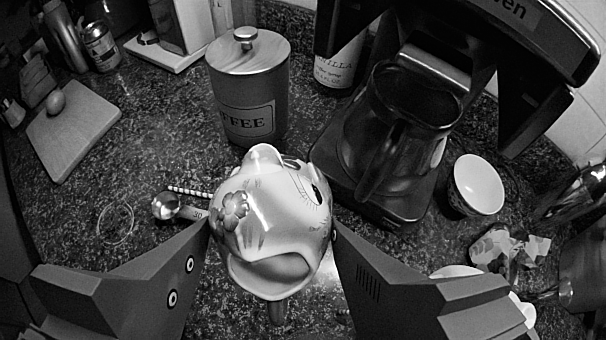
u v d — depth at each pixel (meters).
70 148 0.328
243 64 0.246
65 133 0.344
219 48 0.261
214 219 0.092
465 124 0.383
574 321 0.216
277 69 0.253
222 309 0.253
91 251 0.267
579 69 0.062
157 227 0.294
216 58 0.251
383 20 0.259
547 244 0.223
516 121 0.122
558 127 0.262
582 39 0.050
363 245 0.098
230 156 0.351
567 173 0.230
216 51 0.258
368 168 0.201
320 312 0.258
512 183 0.357
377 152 0.191
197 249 0.102
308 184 0.108
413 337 0.057
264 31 0.283
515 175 0.366
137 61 0.467
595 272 0.173
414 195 0.288
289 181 0.099
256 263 0.140
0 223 0.646
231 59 0.250
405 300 0.063
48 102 0.331
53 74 0.428
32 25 0.775
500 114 0.153
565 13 0.051
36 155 0.335
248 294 0.264
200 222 0.111
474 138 0.390
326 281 0.276
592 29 0.115
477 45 0.117
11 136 0.358
